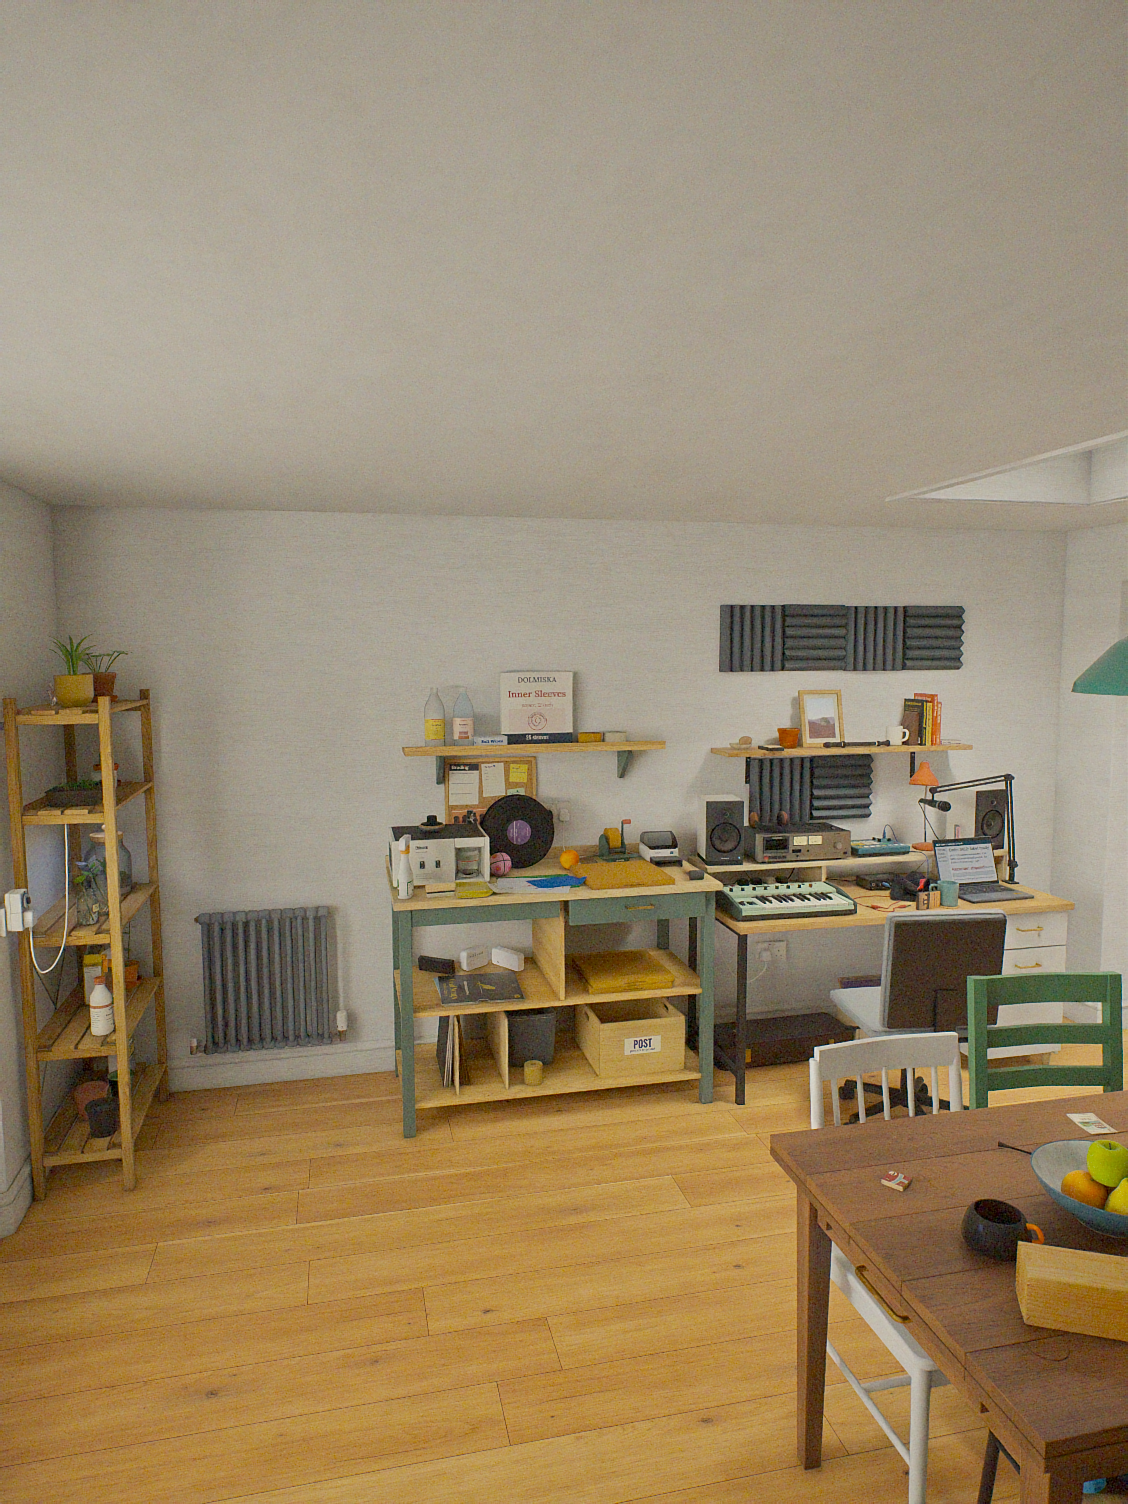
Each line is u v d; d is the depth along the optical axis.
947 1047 2.309
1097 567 4.459
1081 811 4.597
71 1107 3.482
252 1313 2.628
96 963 3.500
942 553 4.497
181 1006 3.937
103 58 0.906
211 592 3.804
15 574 3.228
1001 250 1.353
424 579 3.982
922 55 0.907
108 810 3.096
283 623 3.876
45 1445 2.194
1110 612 4.391
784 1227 3.007
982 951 3.322
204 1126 3.663
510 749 3.940
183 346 1.762
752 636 4.313
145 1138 3.575
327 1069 4.078
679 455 2.774
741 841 4.085
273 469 2.960
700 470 3.008
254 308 1.569
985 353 1.826
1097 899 4.514
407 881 3.496
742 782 4.388
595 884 3.622
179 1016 3.939
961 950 3.315
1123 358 1.862
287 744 3.927
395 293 1.505
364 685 3.971
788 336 1.721
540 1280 2.760
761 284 1.475
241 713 3.875
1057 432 2.499
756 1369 2.415
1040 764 4.730
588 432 2.475
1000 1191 1.887
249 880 3.947
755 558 4.295
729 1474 2.108
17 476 3.058
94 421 2.333
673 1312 2.624
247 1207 3.129
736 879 4.430
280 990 3.912
